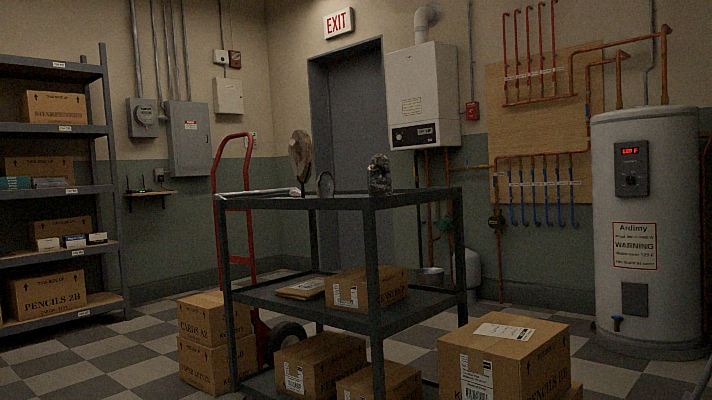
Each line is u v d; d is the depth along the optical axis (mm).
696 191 2190
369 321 1308
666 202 2159
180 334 2280
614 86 2700
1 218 3227
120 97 3801
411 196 1408
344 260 4719
